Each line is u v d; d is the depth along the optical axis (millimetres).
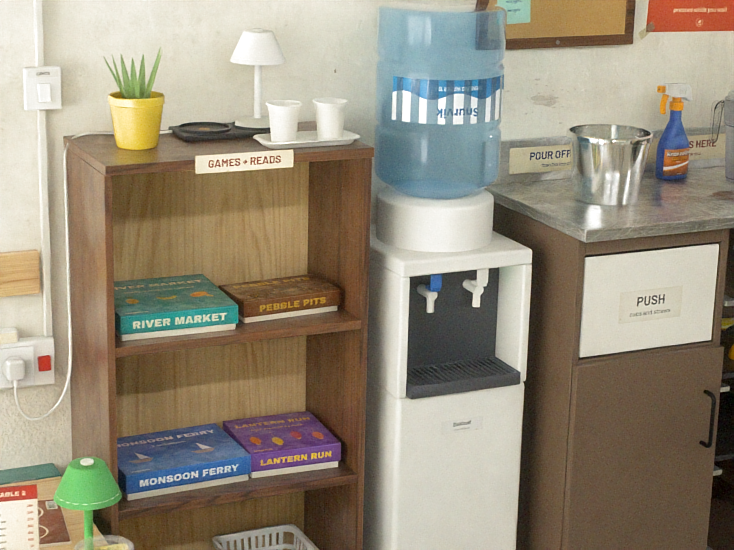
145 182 3341
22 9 3158
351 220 3309
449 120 3274
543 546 3596
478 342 3528
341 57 3470
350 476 3397
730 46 3893
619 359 3450
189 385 3503
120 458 3306
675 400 3534
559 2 3646
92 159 3063
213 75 3359
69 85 3236
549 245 3451
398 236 3378
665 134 3764
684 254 3469
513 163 3696
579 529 3513
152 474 3248
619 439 3496
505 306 3493
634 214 3444
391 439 3402
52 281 3327
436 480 3449
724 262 3518
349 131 3283
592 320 3411
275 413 3610
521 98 3685
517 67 3660
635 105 3821
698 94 3890
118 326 3142
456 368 3478
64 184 3239
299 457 3391
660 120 3863
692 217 3430
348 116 3513
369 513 3544
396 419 3375
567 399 3442
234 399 3558
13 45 3168
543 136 3736
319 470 3416
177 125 3354
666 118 3869
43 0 3171
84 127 3271
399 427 3378
